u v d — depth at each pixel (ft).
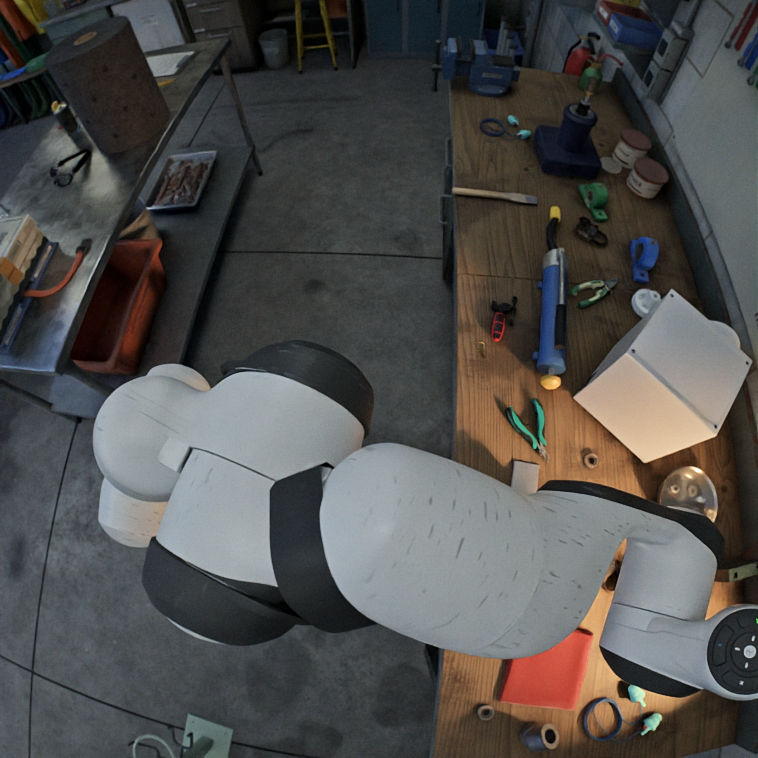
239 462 0.759
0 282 2.997
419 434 5.671
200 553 0.689
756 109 2.126
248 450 0.771
